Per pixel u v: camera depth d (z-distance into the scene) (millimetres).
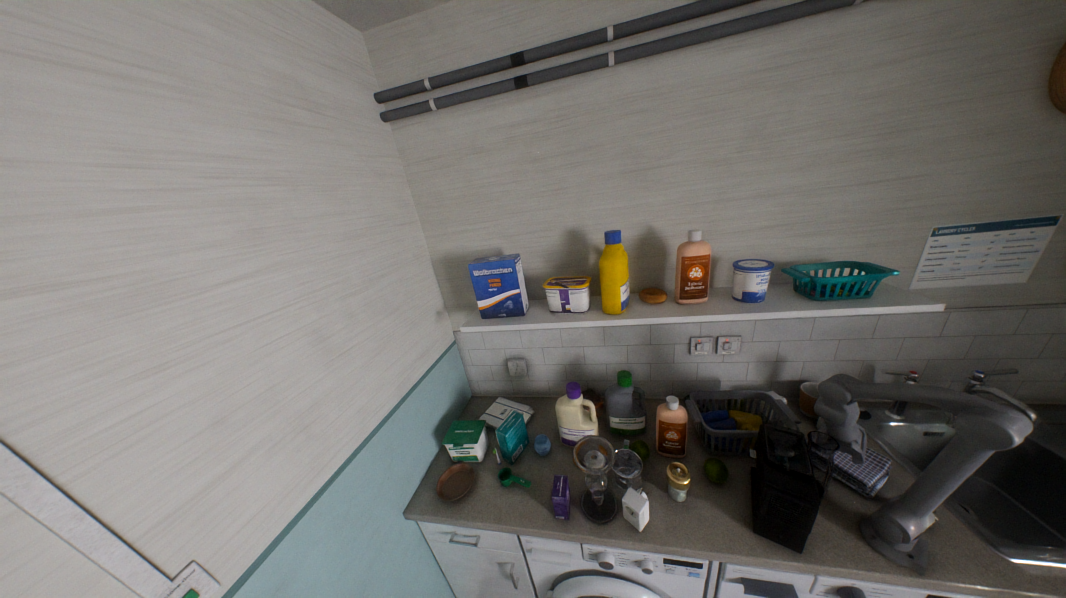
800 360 1116
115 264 440
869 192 871
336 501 761
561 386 1395
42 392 377
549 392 1426
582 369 1330
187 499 498
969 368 1013
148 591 441
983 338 966
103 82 440
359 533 822
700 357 1192
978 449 531
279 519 631
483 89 913
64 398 392
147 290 469
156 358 474
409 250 1115
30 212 377
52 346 386
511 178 1050
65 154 404
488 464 1118
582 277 1060
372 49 964
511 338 1334
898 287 866
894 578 671
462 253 1213
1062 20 672
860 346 1052
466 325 1088
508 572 1057
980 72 729
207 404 530
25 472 355
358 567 812
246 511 576
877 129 809
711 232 999
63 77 407
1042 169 780
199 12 554
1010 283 896
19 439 360
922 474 628
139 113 473
